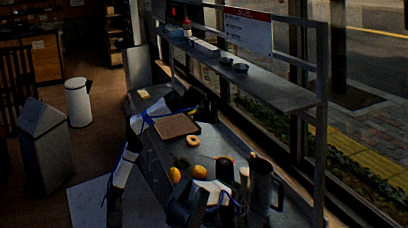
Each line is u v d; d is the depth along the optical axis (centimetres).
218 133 151.0
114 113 338.5
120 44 329.0
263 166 100.3
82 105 311.0
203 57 135.1
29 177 224.6
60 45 474.4
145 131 164.9
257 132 145.9
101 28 651.3
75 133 302.2
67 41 667.2
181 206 66.3
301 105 78.9
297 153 116.9
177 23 226.9
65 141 227.8
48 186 211.3
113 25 563.9
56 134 220.3
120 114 334.3
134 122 100.0
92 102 376.6
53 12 653.0
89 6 669.6
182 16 179.6
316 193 84.6
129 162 102.3
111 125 311.0
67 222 184.9
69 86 308.1
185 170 125.5
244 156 129.1
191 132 153.3
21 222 187.9
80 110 310.2
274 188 107.0
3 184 229.6
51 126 216.5
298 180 113.8
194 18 191.3
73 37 669.1
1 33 600.2
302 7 109.8
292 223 90.2
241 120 161.3
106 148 268.3
